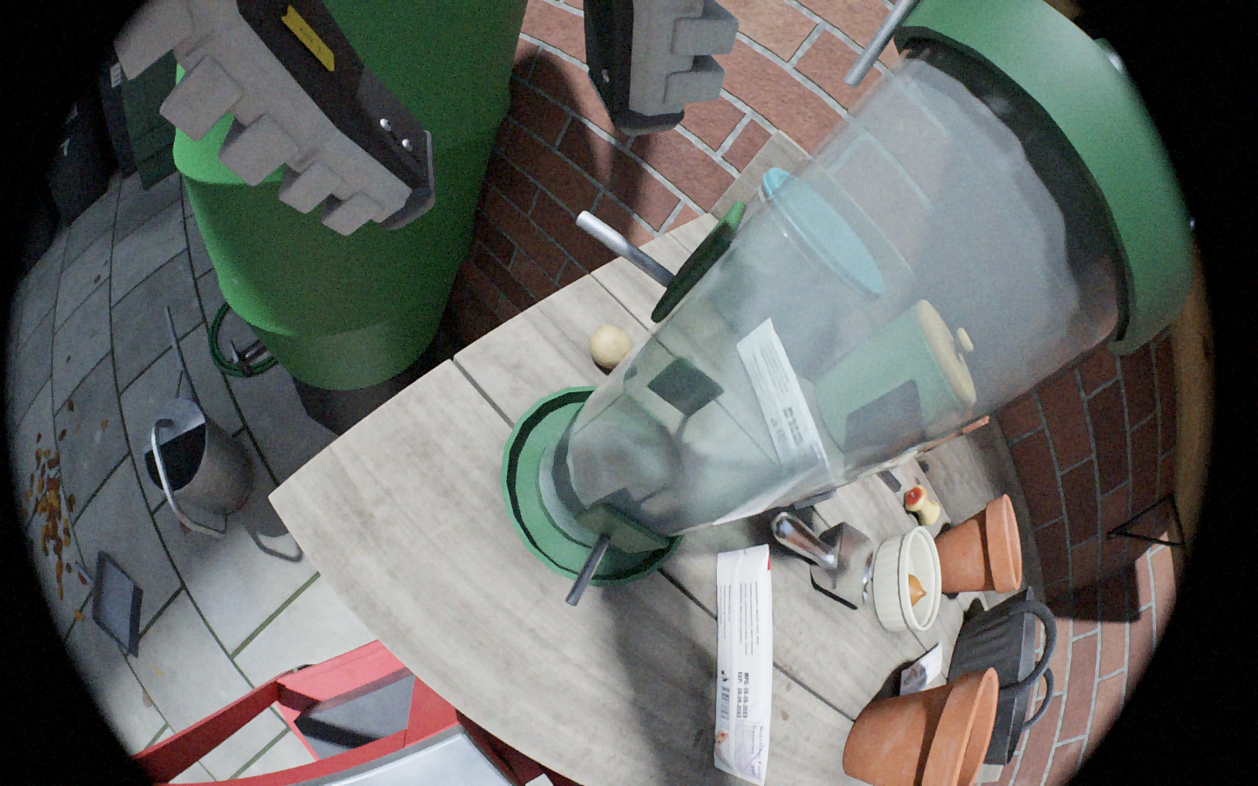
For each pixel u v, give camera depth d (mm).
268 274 300
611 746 136
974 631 281
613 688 155
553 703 140
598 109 441
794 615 220
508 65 324
